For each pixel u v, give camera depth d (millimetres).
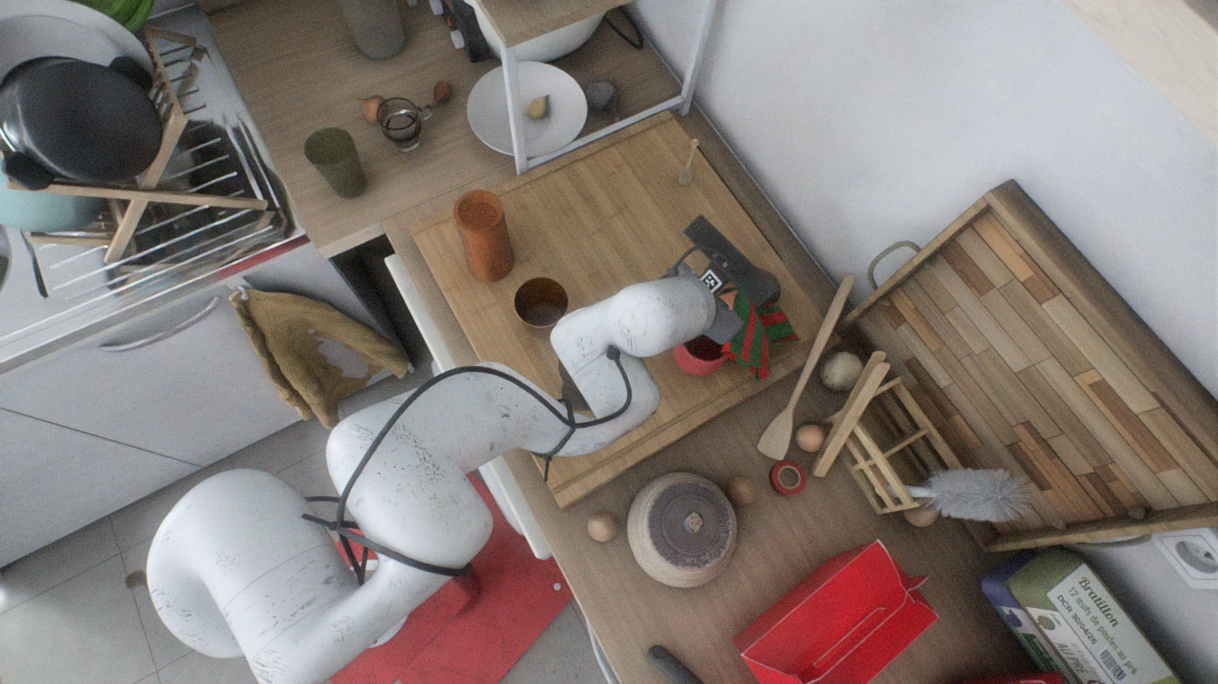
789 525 932
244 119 1153
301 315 1281
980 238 752
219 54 1203
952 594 912
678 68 1213
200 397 1385
